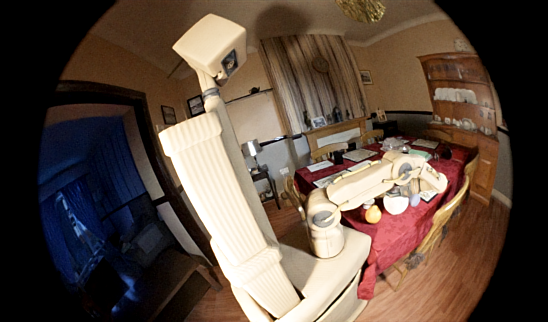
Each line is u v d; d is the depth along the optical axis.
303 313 0.252
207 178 0.160
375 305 0.609
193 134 0.141
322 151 1.505
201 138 0.147
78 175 1.205
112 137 1.689
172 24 0.593
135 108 0.821
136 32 0.374
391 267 0.814
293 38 1.490
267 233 0.426
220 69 0.270
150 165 1.026
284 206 2.289
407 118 1.915
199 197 0.158
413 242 0.455
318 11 0.954
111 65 0.346
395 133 2.157
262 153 2.361
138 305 0.509
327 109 1.916
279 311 0.258
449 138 0.720
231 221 0.184
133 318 0.363
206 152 0.156
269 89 1.913
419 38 0.655
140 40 0.512
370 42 1.686
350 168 1.047
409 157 0.243
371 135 1.601
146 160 1.004
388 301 0.578
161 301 0.606
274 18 1.076
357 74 1.776
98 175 1.789
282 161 2.452
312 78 1.741
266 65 1.728
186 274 0.877
